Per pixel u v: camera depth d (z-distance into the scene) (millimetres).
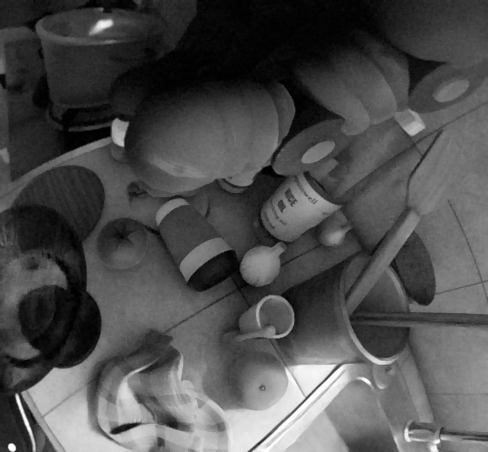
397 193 340
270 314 304
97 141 231
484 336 338
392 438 435
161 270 267
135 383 216
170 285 271
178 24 301
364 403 446
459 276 332
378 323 276
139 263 255
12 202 166
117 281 241
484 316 194
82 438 197
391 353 251
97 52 116
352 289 263
